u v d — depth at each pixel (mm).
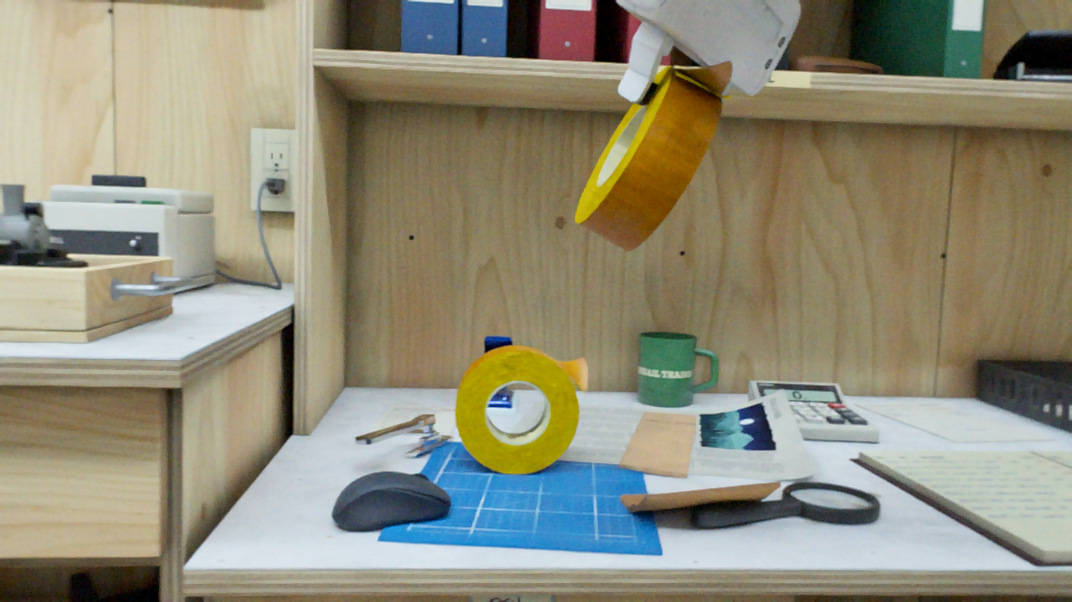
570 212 1272
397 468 868
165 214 978
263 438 905
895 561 668
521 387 1291
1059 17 1300
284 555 640
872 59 1195
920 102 1070
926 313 1329
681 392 1196
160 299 802
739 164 1284
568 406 847
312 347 985
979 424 1154
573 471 867
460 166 1253
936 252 1321
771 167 1288
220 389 742
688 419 1110
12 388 618
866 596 1365
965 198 1316
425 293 1267
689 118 543
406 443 965
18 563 650
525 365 840
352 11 1221
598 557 655
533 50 1074
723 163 1282
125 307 717
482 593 633
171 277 783
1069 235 1334
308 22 940
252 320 813
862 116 1216
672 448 961
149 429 628
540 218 1269
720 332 1307
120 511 632
